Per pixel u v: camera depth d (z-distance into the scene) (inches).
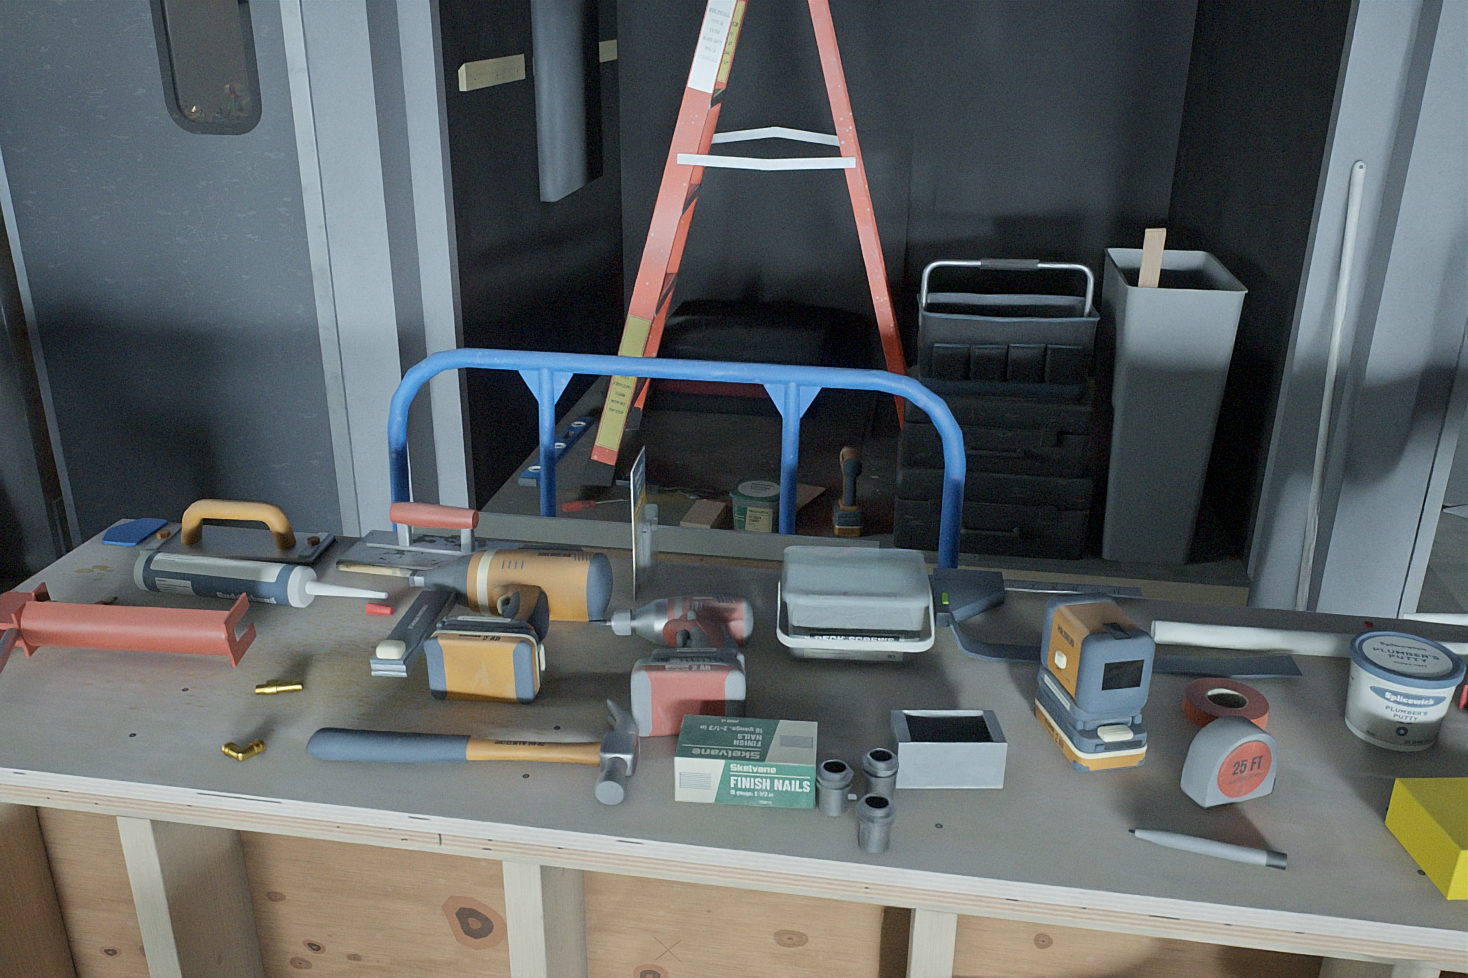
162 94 122.95
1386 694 47.14
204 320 131.50
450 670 50.03
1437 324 116.02
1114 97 182.43
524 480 150.68
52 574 61.16
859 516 136.50
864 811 41.66
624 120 195.21
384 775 45.86
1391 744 47.80
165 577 58.40
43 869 57.08
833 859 41.64
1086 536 138.32
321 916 55.95
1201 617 57.93
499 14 139.22
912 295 198.07
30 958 56.62
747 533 80.49
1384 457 116.70
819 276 194.65
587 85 166.19
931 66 184.93
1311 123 118.74
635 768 45.93
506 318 148.54
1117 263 138.86
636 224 201.07
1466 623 55.70
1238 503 135.72
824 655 53.39
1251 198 139.08
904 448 131.16
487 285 141.32
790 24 185.95
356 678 52.24
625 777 44.48
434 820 43.69
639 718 47.93
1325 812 44.24
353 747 46.09
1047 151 186.72
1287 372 120.97
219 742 47.76
